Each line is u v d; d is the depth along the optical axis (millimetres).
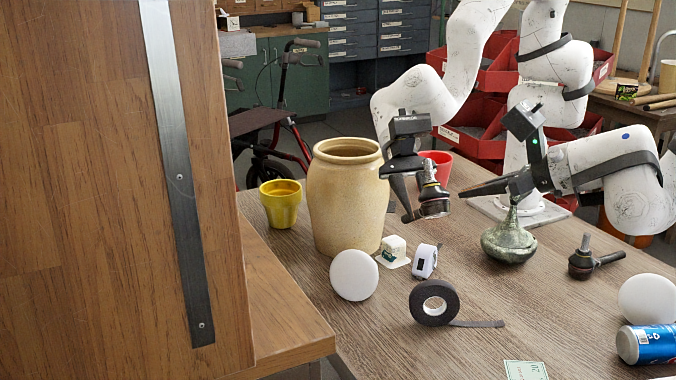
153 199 665
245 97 4333
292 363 846
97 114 615
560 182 843
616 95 2668
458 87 1175
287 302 933
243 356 774
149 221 670
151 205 666
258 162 3164
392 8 4864
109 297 674
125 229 660
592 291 1179
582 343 1035
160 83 631
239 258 733
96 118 615
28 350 650
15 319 635
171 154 657
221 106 670
